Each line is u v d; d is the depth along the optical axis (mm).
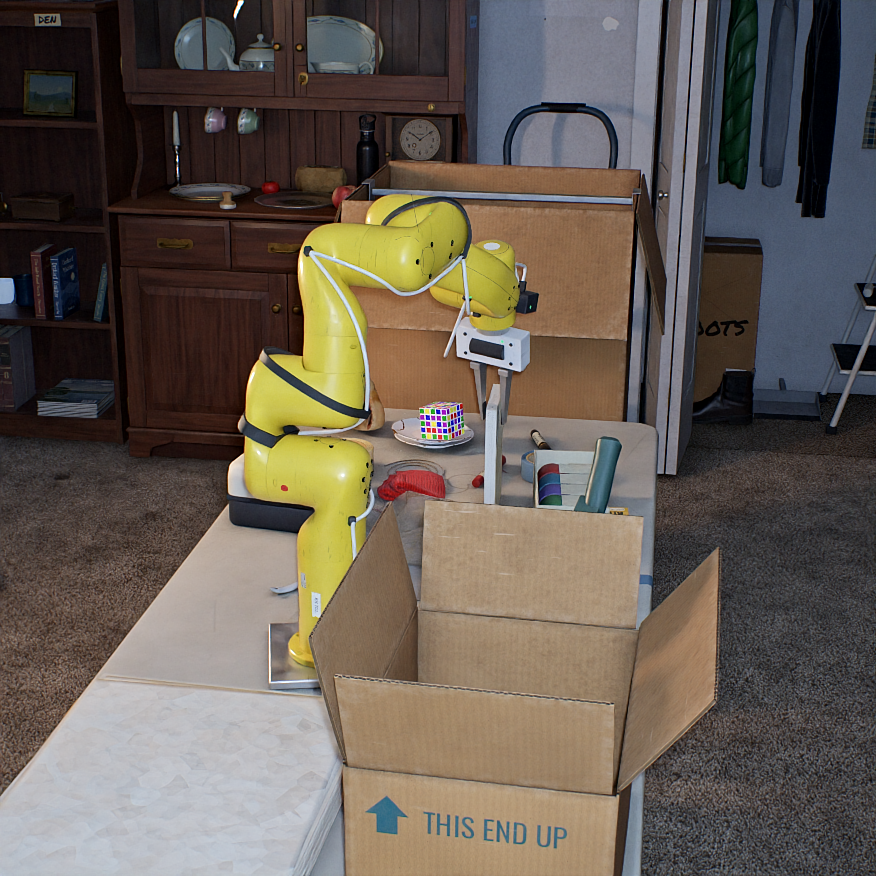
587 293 3071
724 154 5105
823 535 4490
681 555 4336
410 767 1444
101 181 4888
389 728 1410
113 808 1713
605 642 1761
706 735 3387
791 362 5814
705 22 4434
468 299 2140
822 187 5081
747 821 3069
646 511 2673
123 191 5041
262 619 2250
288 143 5057
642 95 4848
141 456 5062
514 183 3612
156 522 4530
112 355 5081
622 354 3170
